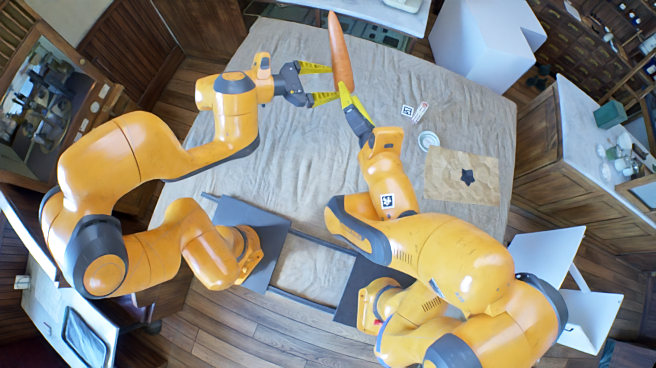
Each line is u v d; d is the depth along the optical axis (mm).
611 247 1587
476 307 237
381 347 497
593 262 1680
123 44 1430
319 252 922
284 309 1679
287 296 864
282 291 868
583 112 1058
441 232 310
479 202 960
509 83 1572
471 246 262
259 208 960
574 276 1260
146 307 1231
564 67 1951
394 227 382
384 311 640
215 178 988
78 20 952
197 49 2060
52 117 841
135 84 1746
